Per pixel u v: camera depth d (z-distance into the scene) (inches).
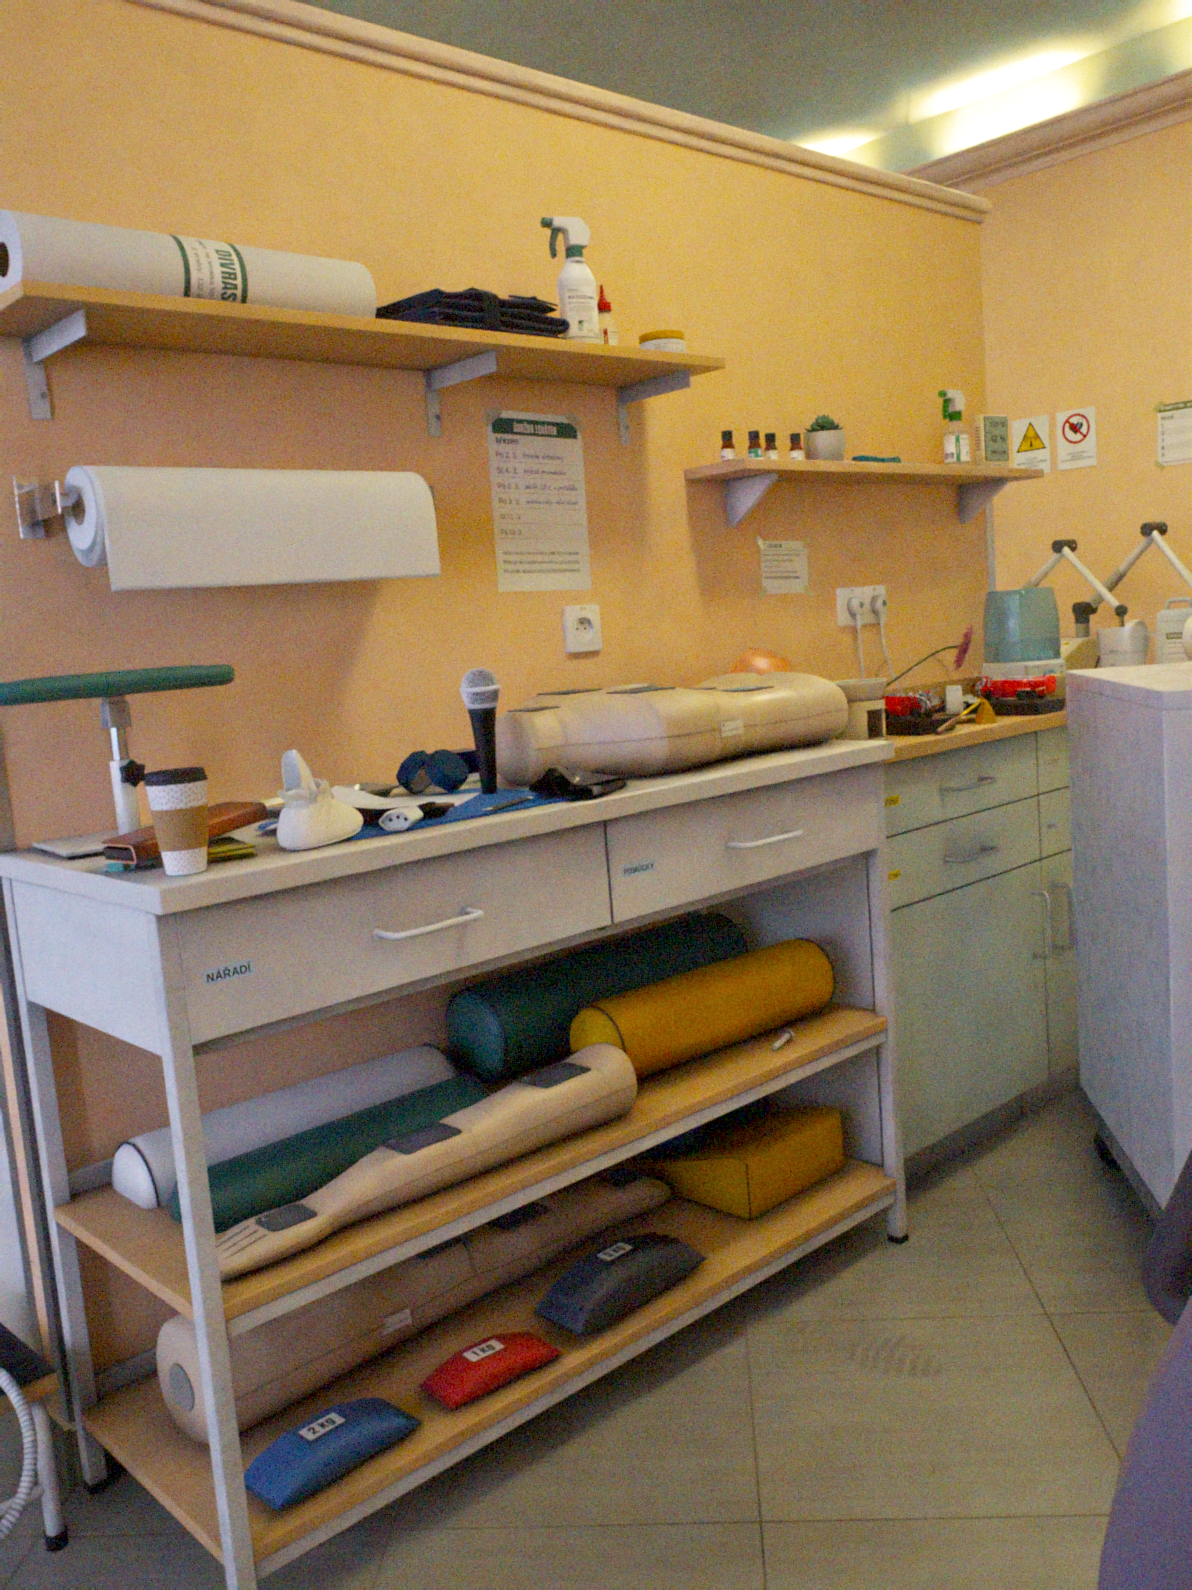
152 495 65.02
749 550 103.34
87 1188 69.00
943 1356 75.54
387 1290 70.70
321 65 76.73
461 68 82.62
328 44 76.59
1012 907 101.43
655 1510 64.45
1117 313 185.56
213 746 73.76
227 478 68.16
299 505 70.37
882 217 113.27
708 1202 86.06
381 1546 63.46
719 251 99.81
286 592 76.45
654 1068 78.15
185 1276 58.57
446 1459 63.98
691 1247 77.16
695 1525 63.16
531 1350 68.76
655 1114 73.26
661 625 97.12
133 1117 71.43
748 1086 77.91
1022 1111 108.60
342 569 72.21
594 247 91.38
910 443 117.22
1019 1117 108.30
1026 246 193.89
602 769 75.89
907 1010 92.49
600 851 69.12
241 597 74.57
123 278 64.43
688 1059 80.45
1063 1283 82.41
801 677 85.42
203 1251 54.88
